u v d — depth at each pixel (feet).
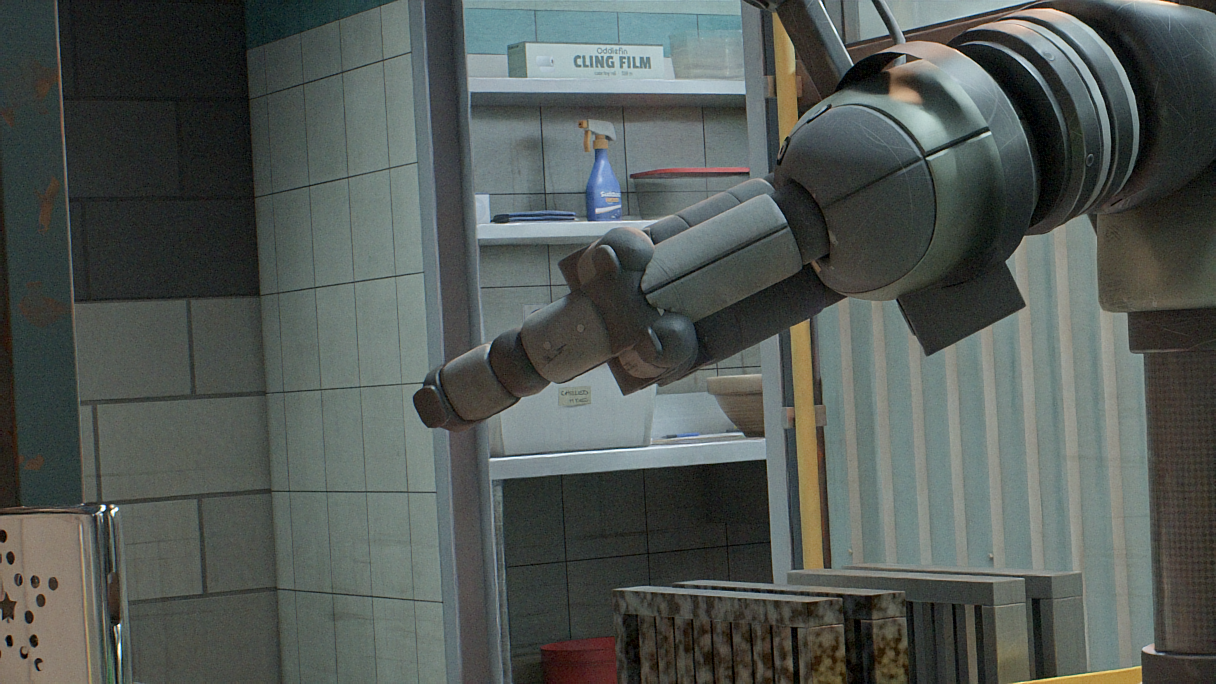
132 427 19.237
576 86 20.243
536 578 20.906
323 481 19.024
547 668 19.259
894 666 11.307
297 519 19.422
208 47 19.620
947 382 13.044
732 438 20.018
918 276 2.587
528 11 21.012
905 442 13.415
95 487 19.082
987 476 12.818
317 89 18.797
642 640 12.199
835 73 2.638
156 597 19.294
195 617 19.444
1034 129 2.635
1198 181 2.836
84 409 19.056
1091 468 12.261
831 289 2.715
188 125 19.523
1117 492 12.095
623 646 12.329
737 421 20.101
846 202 2.502
